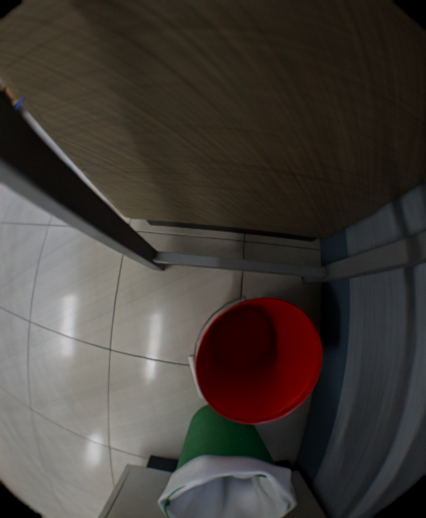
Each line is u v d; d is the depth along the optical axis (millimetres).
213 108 171
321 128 169
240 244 578
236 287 545
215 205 401
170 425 434
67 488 294
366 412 234
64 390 447
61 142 216
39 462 322
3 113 56
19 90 110
